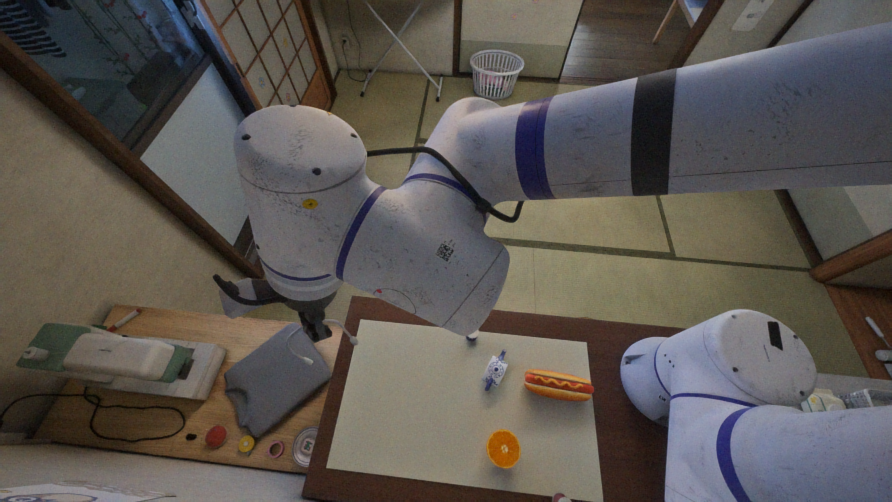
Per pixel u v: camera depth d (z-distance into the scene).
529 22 2.682
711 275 2.090
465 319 0.288
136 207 1.332
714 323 0.565
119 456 0.941
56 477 0.615
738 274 2.094
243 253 2.175
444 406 0.754
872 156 0.195
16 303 0.994
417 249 0.278
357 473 0.694
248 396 1.075
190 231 1.608
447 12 2.651
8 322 0.980
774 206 2.353
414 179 0.320
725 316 0.565
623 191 0.286
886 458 0.289
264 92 1.989
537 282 2.069
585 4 3.742
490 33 2.783
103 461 0.834
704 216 2.312
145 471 0.771
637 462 0.703
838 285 2.056
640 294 2.029
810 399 0.984
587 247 2.191
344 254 0.280
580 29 3.489
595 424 0.738
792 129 0.204
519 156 0.304
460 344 0.822
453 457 0.706
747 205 2.358
